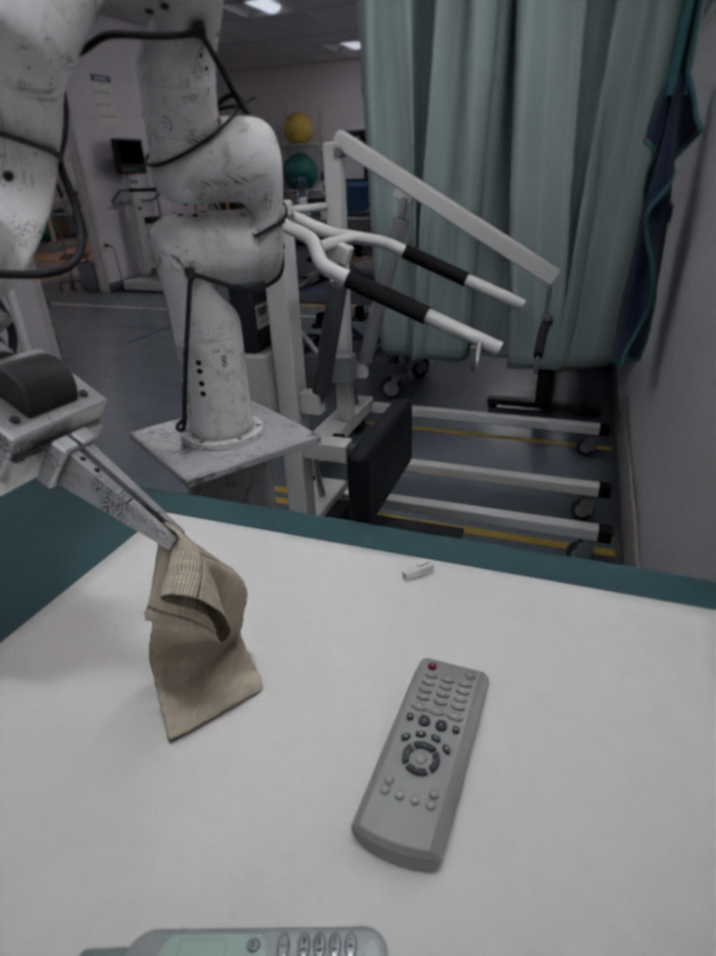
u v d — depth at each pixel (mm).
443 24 2144
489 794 390
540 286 2394
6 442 354
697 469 1009
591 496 2029
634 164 2104
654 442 1530
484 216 2443
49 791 402
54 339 3687
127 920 331
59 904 339
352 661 498
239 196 744
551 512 2136
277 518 705
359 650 509
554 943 314
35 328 3552
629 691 461
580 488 2022
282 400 1612
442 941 317
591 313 2405
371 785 375
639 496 1668
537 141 2195
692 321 1239
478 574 597
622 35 1995
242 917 330
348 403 2477
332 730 438
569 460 2498
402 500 1962
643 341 1636
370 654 504
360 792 393
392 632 527
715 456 903
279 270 832
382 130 2349
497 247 2020
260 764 414
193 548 396
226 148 698
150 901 339
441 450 2625
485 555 626
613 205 2215
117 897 341
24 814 388
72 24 450
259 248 785
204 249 757
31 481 812
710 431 955
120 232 6390
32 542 676
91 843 369
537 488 2076
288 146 9515
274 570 614
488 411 3014
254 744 429
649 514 1450
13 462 362
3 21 413
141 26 6290
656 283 1574
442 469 2169
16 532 696
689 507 1030
